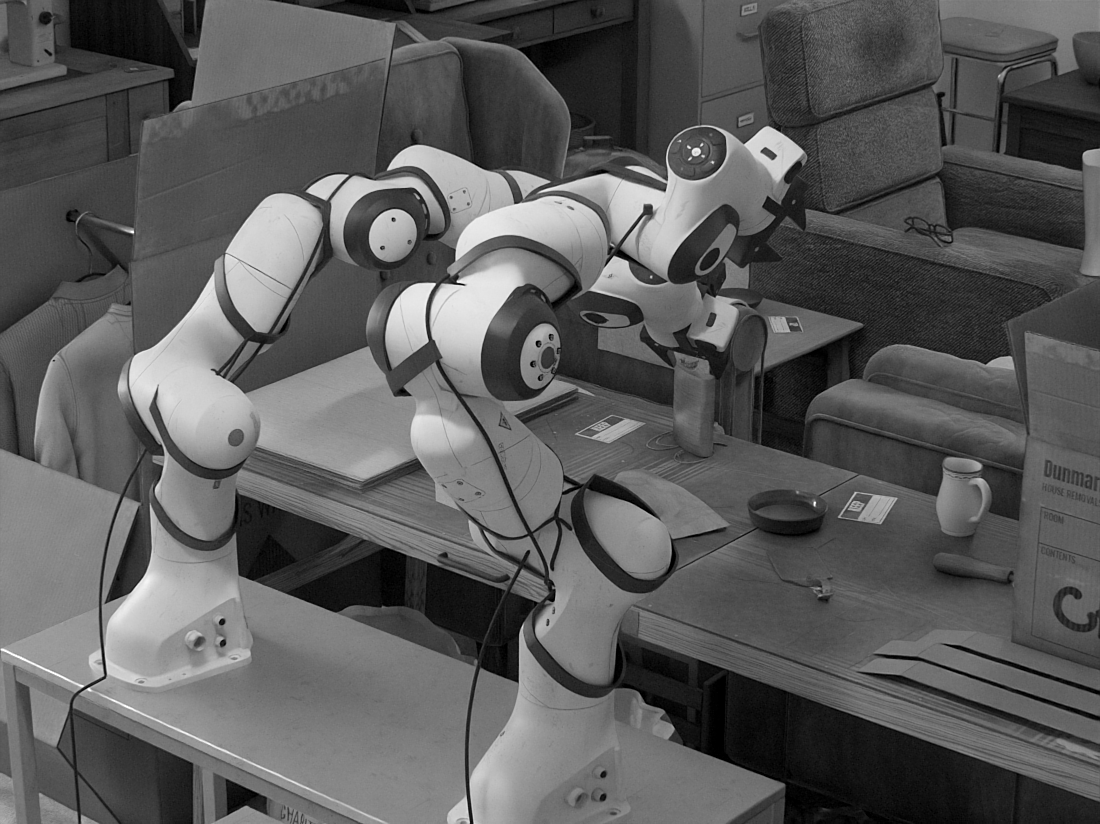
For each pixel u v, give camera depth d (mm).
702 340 3501
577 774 2876
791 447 5500
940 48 5780
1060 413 2969
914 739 3818
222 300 3168
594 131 7582
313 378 3934
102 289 4237
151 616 3229
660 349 3654
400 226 3185
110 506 3906
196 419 3112
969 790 3776
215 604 3256
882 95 5605
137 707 3166
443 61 4875
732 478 3627
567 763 2870
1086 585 3023
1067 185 5698
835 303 5314
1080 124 6511
